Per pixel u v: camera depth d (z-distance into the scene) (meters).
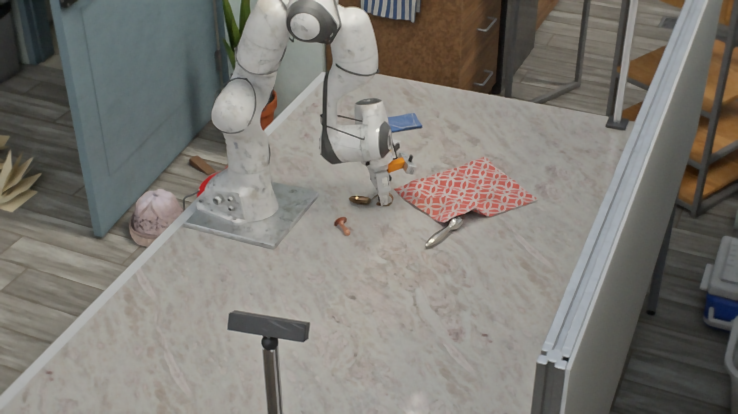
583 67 5.093
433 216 2.815
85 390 2.278
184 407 2.233
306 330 1.574
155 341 2.409
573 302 1.477
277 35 2.479
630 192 1.693
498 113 3.287
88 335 2.428
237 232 2.739
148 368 2.334
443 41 4.145
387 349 2.380
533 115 3.275
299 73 4.495
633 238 1.834
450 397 2.252
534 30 5.102
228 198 2.759
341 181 2.967
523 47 4.977
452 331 2.430
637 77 3.986
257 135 2.645
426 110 3.307
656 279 3.462
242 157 2.683
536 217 2.811
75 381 2.302
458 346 2.387
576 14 5.615
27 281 3.731
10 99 4.867
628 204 1.665
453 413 2.212
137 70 3.956
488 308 2.497
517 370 2.319
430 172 3.003
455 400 2.244
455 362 2.342
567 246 2.701
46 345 3.447
